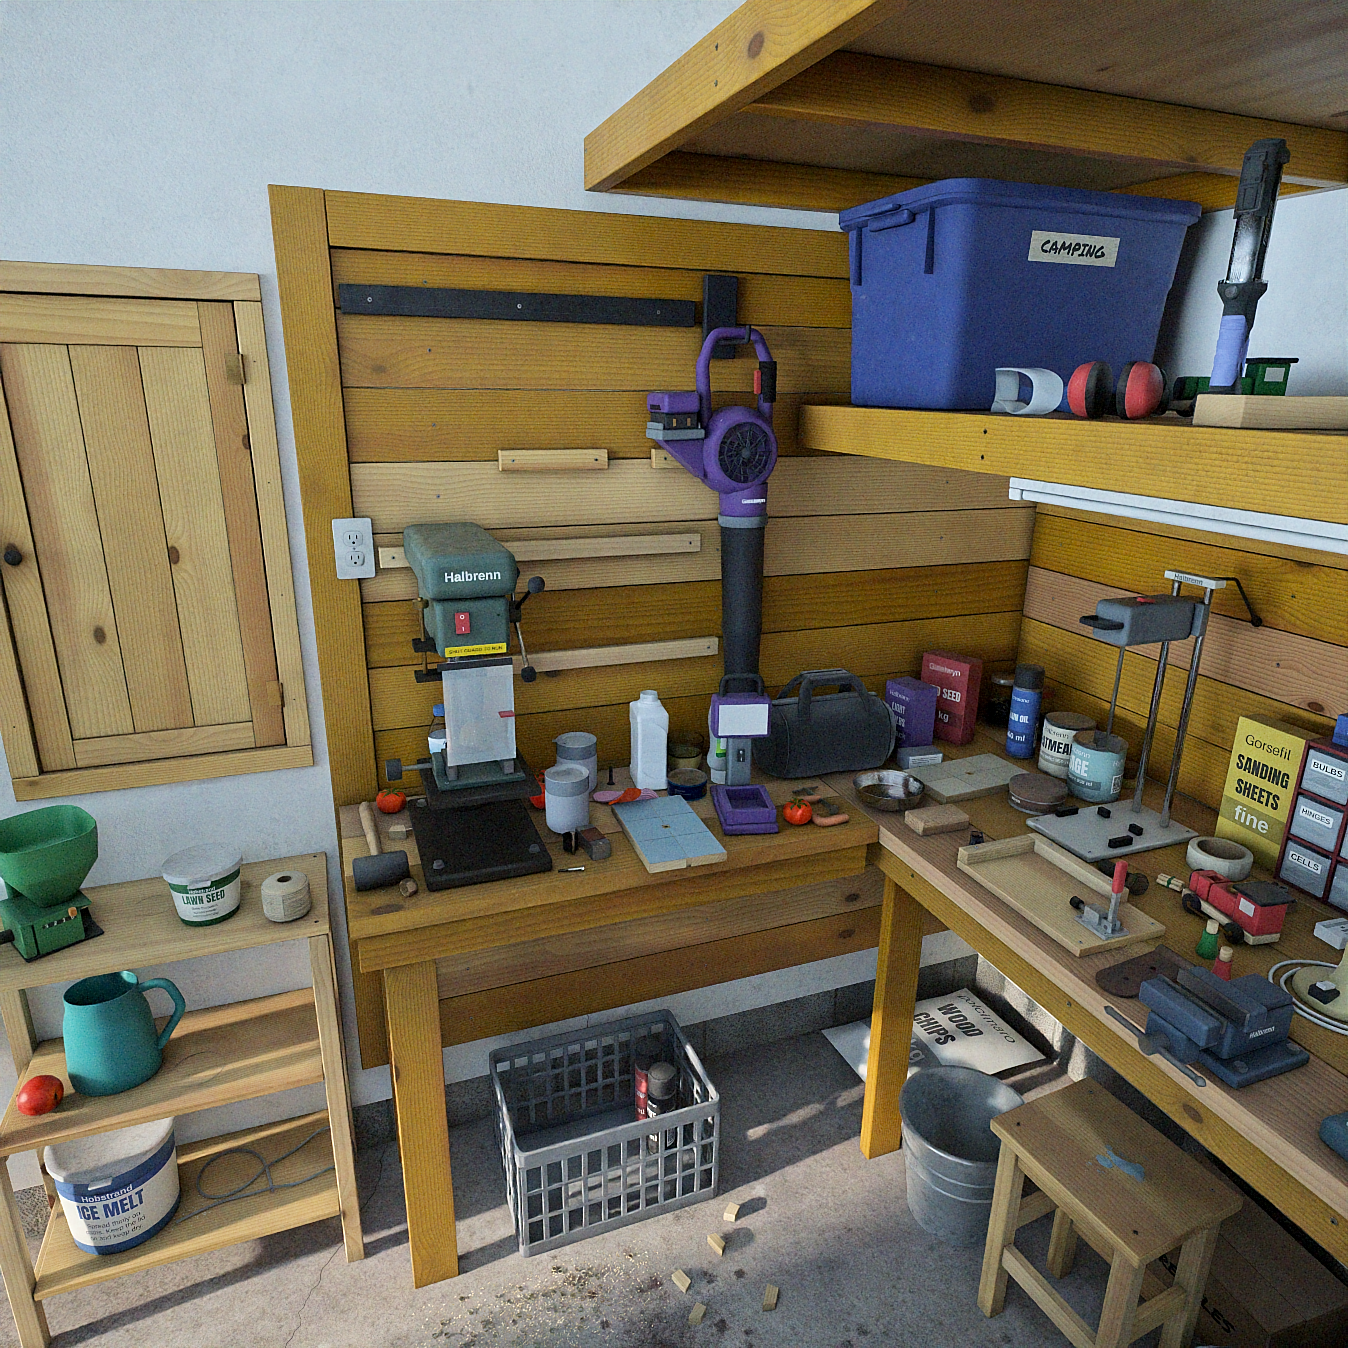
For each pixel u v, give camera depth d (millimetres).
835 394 2046
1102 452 1252
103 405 1578
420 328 1702
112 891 1773
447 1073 2209
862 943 2555
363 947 1556
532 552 1877
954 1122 2135
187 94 1495
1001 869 1654
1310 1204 1104
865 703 2058
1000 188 1549
